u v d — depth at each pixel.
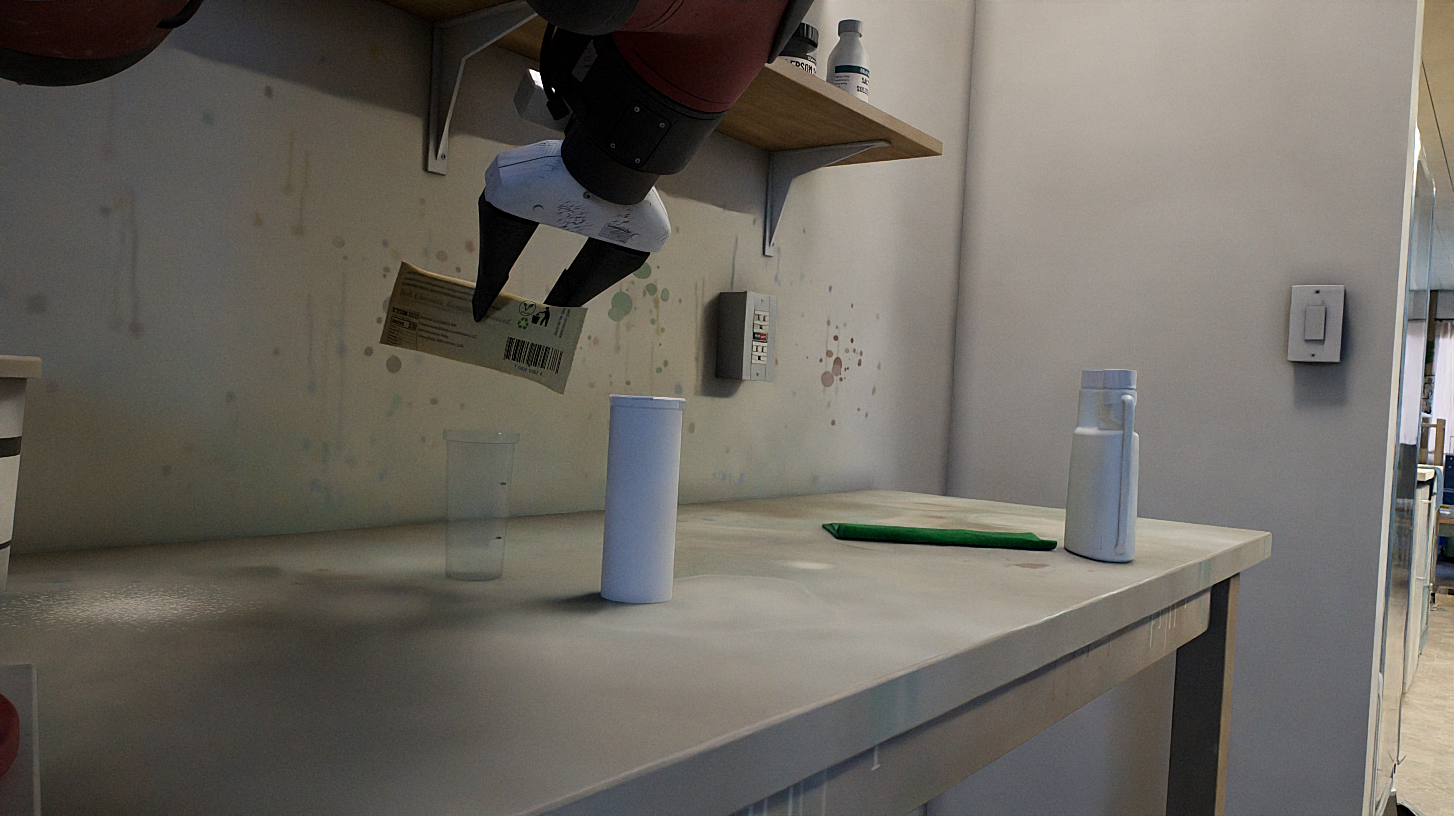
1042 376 1.873
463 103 1.040
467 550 0.867
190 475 0.845
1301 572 1.621
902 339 1.805
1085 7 1.840
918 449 1.877
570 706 0.459
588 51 0.589
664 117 0.585
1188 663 1.371
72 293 0.769
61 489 0.771
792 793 0.565
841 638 0.621
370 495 0.980
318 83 0.915
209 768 0.365
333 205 0.933
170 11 0.453
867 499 1.537
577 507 1.198
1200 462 1.712
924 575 0.872
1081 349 1.832
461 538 0.931
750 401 1.457
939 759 0.714
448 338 0.750
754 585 0.780
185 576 0.694
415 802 0.345
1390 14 1.566
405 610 0.630
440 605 0.649
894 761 0.660
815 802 0.585
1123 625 0.869
